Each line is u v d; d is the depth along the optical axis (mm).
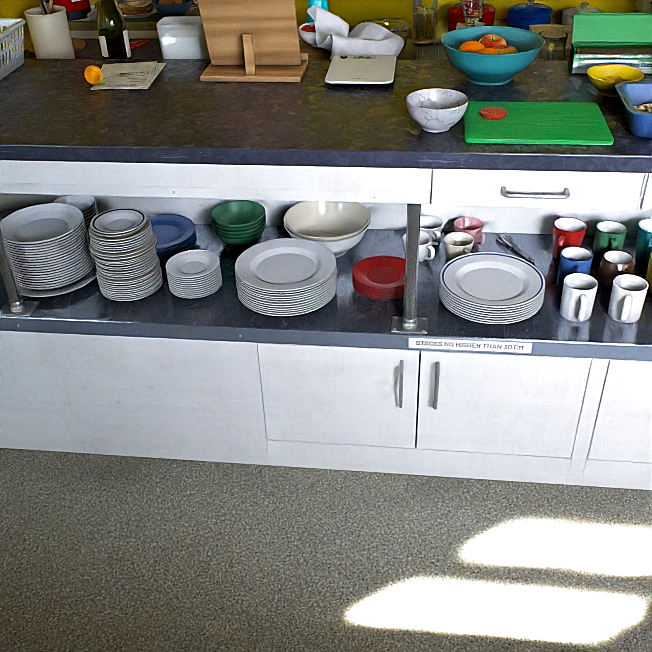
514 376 1968
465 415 2063
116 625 1853
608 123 1677
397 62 2073
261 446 2223
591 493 2140
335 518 2097
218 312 2034
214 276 2060
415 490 2169
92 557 2017
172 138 1687
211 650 1792
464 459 2158
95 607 1895
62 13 2412
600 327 1926
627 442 2050
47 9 2425
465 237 2215
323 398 2088
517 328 1934
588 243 2264
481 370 1969
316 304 1984
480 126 1660
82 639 1825
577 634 1795
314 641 1802
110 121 1783
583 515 2078
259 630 1830
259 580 1943
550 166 1571
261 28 1947
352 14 4289
